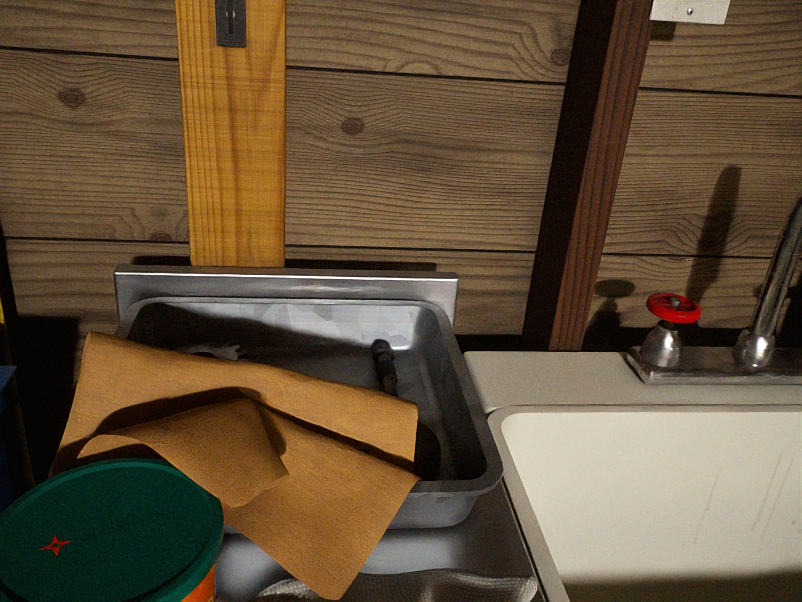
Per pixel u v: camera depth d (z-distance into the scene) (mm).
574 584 754
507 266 825
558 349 777
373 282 690
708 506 735
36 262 756
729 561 769
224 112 625
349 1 679
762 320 721
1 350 743
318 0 676
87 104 692
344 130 733
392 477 448
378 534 426
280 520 425
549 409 669
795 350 770
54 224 740
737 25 734
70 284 771
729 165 802
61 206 733
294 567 407
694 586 777
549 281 775
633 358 740
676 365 719
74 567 335
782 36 745
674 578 769
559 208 749
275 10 593
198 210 661
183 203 746
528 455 681
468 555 474
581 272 738
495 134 754
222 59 605
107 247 758
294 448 456
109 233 751
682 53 740
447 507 477
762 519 751
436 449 529
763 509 745
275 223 675
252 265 691
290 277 677
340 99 718
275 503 433
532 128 756
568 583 753
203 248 678
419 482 460
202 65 605
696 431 695
